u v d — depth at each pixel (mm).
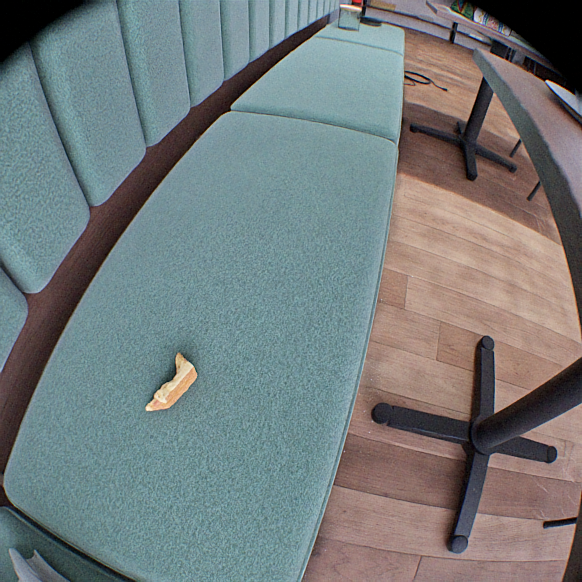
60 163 337
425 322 960
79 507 326
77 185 391
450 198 1207
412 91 1701
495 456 792
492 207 1207
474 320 967
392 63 881
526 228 1172
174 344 412
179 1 361
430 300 993
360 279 455
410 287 1010
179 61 456
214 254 470
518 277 1050
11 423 449
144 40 347
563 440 797
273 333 420
